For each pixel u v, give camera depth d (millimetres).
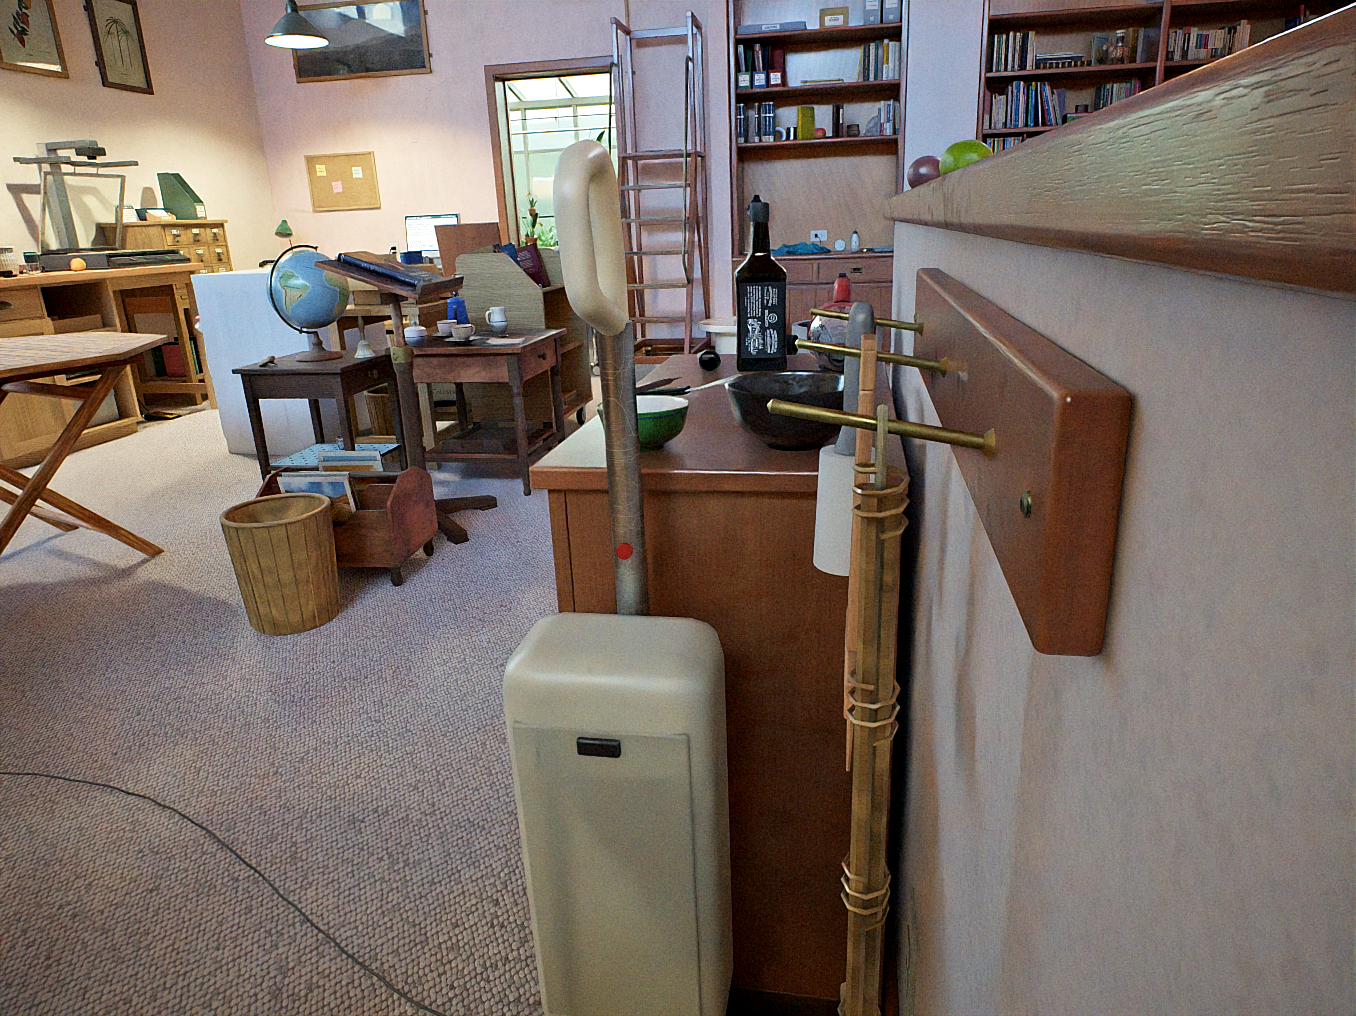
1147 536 220
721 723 830
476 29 6320
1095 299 272
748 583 947
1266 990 153
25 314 4208
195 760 1795
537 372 3535
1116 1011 236
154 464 4207
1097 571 245
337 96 6655
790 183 6243
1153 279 219
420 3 6310
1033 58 5418
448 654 2203
